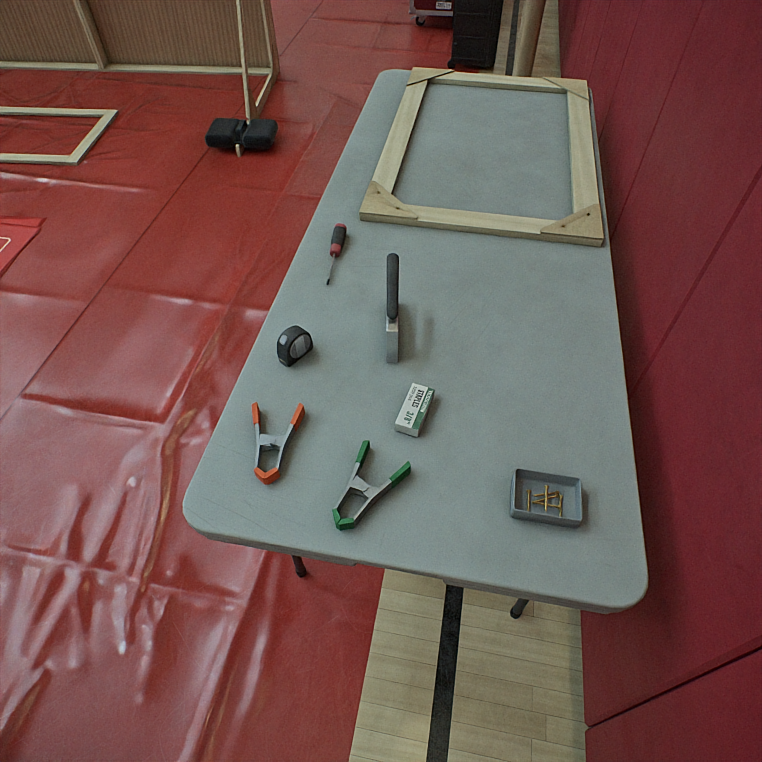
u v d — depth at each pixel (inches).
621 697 41.49
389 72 78.63
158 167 117.06
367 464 37.84
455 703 53.90
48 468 70.66
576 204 56.31
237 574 61.95
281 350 42.45
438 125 68.60
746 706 26.28
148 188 111.93
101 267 96.11
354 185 60.00
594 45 94.15
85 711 53.50
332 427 39.79
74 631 58.15
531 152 64.38
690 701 31.46
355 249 52.89
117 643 57.39
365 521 35.18
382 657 56.53
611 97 74.99
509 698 54.16
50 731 52.46
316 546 34.14
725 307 34.13
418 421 38.97
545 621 58.72
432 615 59.13
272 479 36.73
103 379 80.03
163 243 100.39
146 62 148.89
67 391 78.63
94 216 105.79
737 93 36.79
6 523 65.89
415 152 64.43
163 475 69.97
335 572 62.07
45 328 86.65
